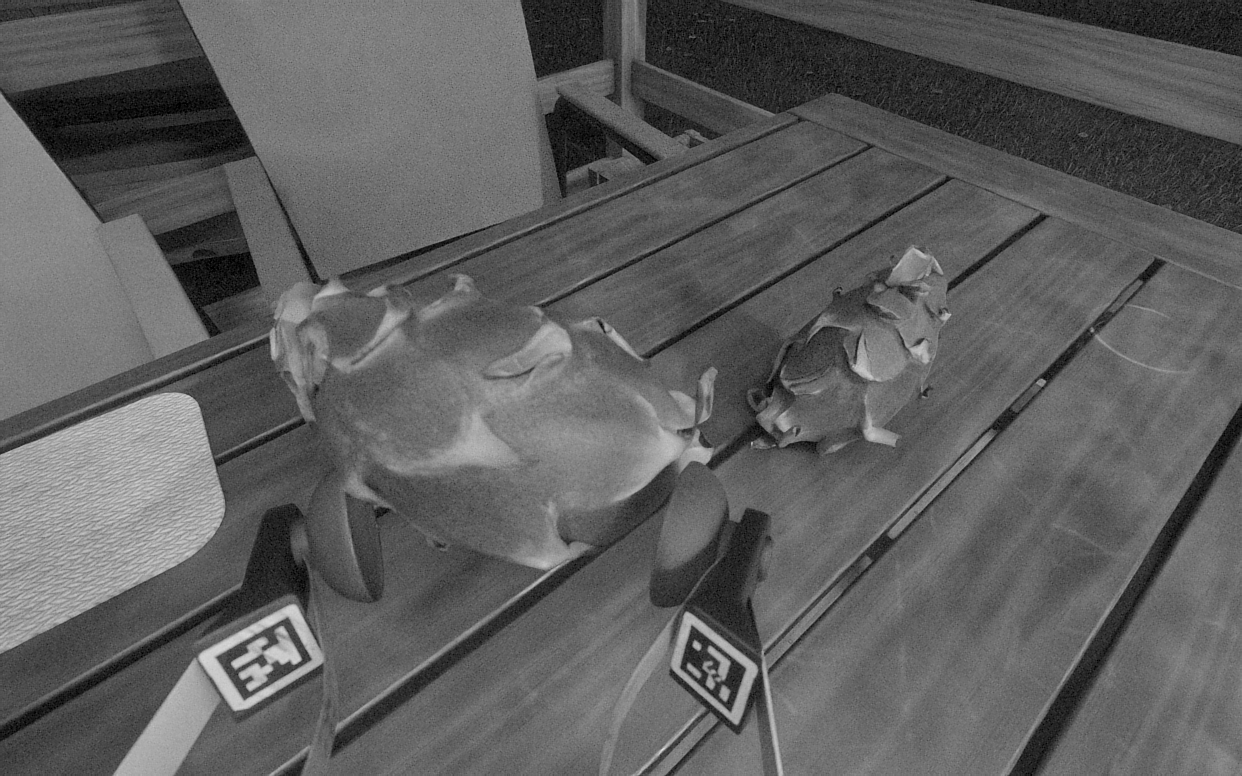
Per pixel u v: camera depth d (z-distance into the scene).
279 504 0.301
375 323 0.128
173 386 0.361
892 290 0.282
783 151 0.586
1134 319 0.400
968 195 0.521
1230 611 0.259
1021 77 0.865
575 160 2.185
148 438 0.329
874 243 0.468
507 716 0.232
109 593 0.266
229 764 0.221
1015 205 0.509
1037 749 0.230
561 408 0.126
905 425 0.335
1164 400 0.347
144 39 0.930
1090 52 0.789
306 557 0.139
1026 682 0.239
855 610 0.261
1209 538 0.284
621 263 0.453
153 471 0.313
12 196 0.644
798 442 0.327
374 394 0.123
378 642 0.252
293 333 0.139
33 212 0.660
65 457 0.320
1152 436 0.328
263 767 0.220
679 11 3.614
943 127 2.372
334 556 0.130
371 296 0.139
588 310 0.411
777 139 0.606
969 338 0.387
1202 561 0.276
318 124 0.848
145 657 0.249
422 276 0.448
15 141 0.631
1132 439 0.327
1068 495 0.302
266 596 0.116
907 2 0.938
